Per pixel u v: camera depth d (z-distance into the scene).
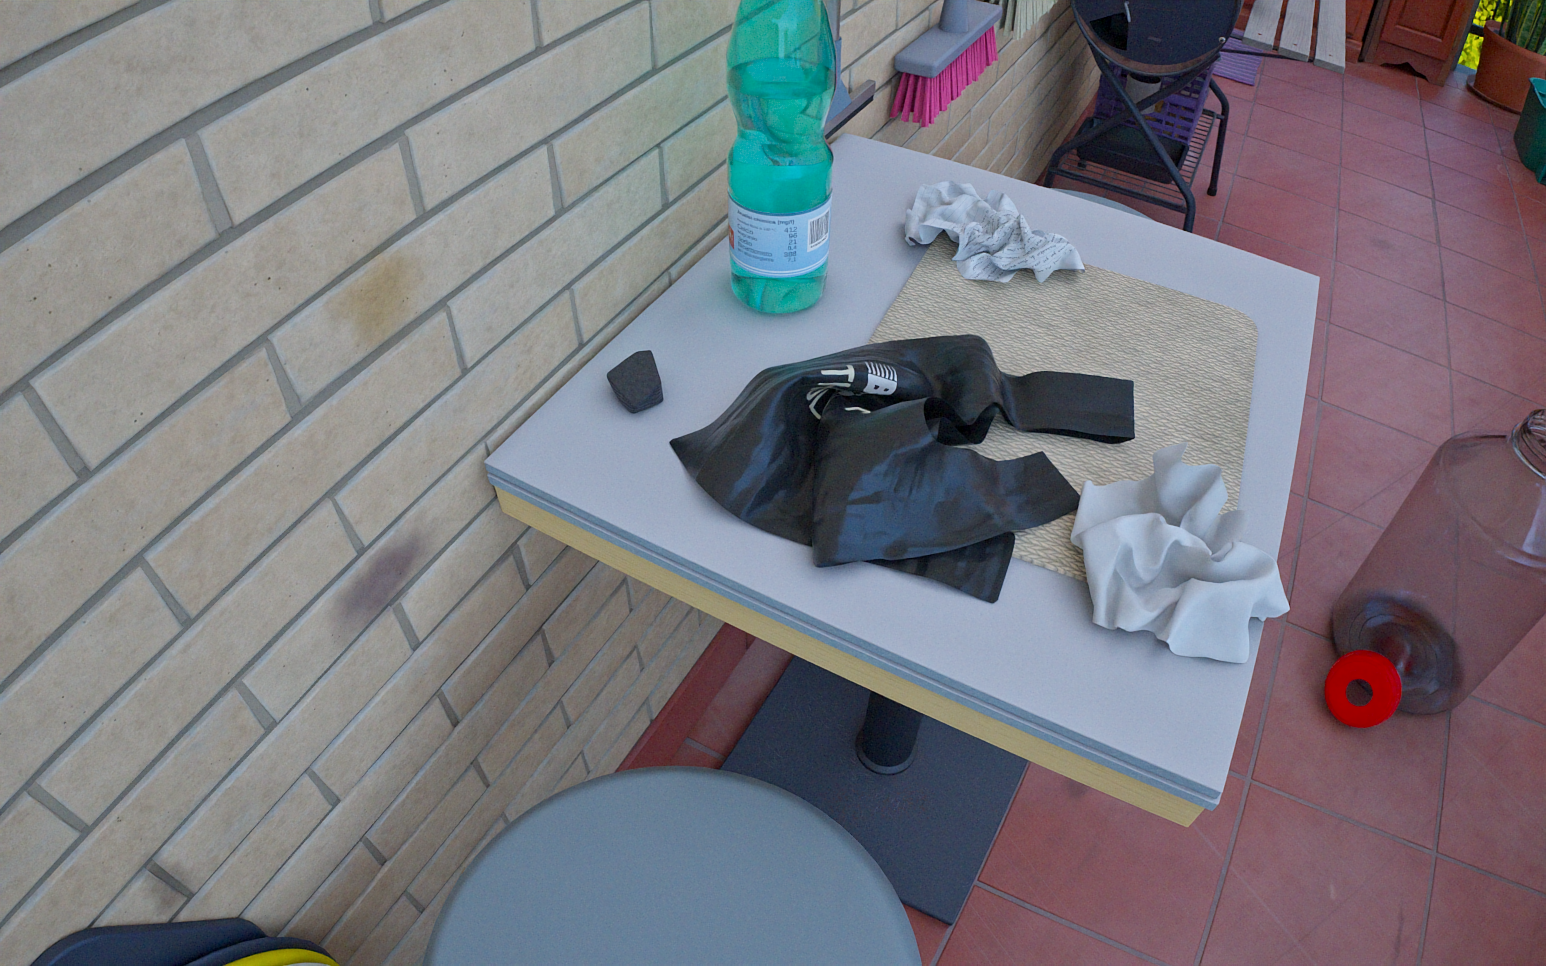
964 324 0.814
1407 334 2.072
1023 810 1.277
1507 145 2.946
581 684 1.013
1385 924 1.104
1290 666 1.427
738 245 0.791
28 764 0.423
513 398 0.729
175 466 0.466
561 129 0.665
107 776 0.476
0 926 0.426
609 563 0.703
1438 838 1.187
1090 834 1.245
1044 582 0.620
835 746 1.342
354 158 0.510
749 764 1.322
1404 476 1.729
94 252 0.382
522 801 0.984
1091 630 0.591
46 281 0.364
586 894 0.604
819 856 0.628
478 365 0.681
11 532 0.385
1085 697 0.556
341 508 0.599
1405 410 1.873
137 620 0.471
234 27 0.403
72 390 0.394
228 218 0.447
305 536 0.574
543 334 0.734
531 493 0.696
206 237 0.436
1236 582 0.555
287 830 0.644
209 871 0.576
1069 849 1.231
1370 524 1.642
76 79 0.342
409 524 0.668
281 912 0.663
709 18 0.767
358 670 0.666
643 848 0.630
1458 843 1.176
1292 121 2.929
